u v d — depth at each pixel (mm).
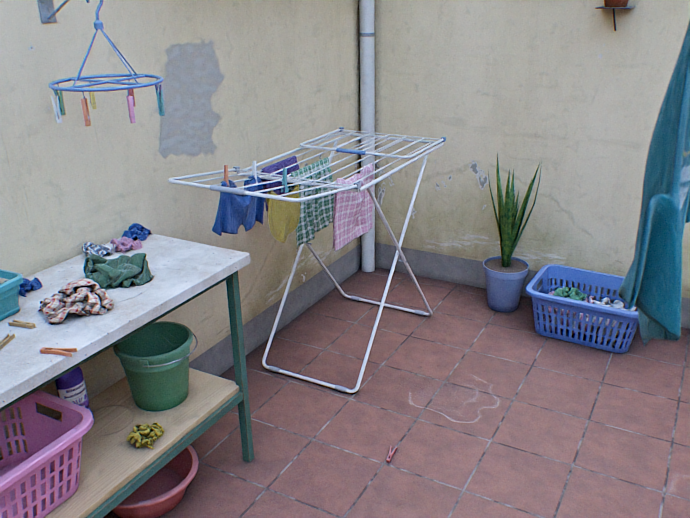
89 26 2048
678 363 2999
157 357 2057
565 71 3151
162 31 2313
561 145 3278
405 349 3146
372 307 3557
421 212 3776
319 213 2864
